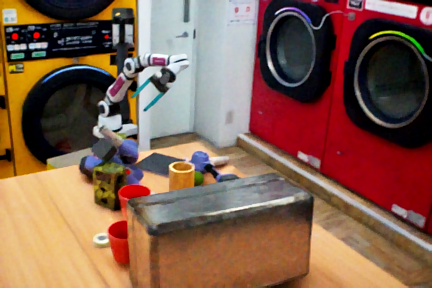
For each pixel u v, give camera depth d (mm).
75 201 1812
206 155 2030
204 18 4129
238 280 1325
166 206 1290
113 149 1736
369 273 1508
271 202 1318
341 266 1535
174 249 1210
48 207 1762
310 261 1551
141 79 3369
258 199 1334
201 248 1244
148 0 3196
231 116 4227
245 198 1340
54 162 2438
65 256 1506
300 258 1405
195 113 4520
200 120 4465
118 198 1763
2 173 3080
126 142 1869
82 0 2941
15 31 2822
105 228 1660
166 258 1206
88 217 1717
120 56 2338
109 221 1701
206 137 4419
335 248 1623
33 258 1487
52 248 1540
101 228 1659
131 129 2413
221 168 2131
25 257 1489
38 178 1961
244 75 4159
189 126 4563
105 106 2309
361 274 1502
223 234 1263
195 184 1934
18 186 1890
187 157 2216
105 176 1731
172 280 1231
